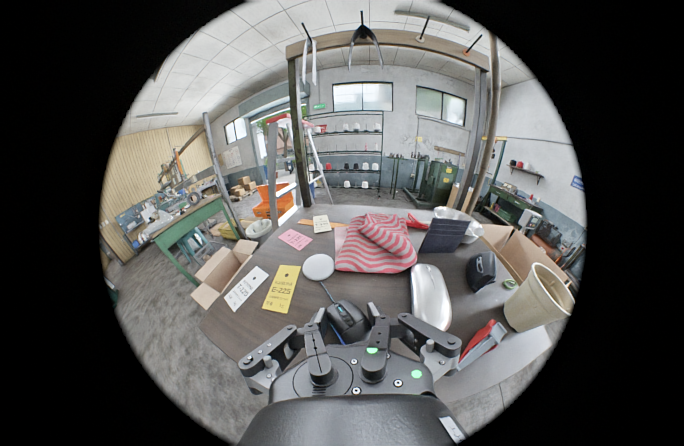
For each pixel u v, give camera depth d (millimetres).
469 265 157
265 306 138
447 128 2085
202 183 3199
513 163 1093
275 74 1611
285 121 522
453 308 119
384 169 3154
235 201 3242
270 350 52
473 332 82
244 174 3902
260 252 233
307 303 149
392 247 201
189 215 590
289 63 158
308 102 2348
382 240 219
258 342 96
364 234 250
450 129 2071
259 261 211
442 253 211
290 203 1800
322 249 242
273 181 679
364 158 3088
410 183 3210
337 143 2967
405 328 77
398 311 134
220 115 2485
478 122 159
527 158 773
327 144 3018
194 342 364
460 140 2133
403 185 3291
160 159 1319
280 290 163
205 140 2776
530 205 757
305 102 2341
